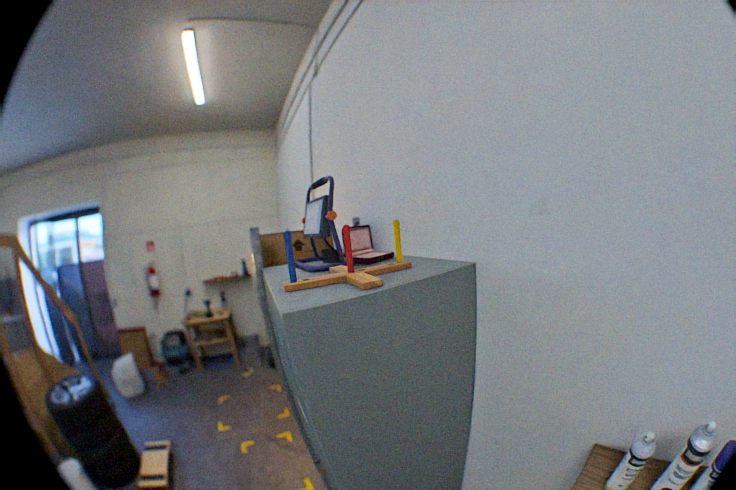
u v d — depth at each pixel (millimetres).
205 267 3136
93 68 700
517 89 458
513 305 543
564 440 373
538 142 446
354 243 872
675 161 203
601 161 334
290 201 2764
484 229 605
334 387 408
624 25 198
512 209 528
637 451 143
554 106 394
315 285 530
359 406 436
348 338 429
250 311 3525
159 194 2676
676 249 217
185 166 2920
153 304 2557
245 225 3532
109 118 1496
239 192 3469
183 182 2916
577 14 272
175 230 2854
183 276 2911
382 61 895
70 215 1680
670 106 184
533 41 385
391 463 478
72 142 1284
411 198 848
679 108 169
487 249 603
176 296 2816
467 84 575
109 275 2073
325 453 383
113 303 2064
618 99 273
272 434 1661
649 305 262
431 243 785
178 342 2545
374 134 1010
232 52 1618
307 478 1199
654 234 257
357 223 883
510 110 487
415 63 732
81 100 877
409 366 509
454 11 540
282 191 3270
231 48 1557
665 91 183
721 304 121
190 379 2276
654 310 251
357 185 1191
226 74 1920
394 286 490
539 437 439
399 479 493
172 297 2773
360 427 434
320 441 381
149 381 1908
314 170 1802
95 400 557
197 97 2000
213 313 2937
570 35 308
